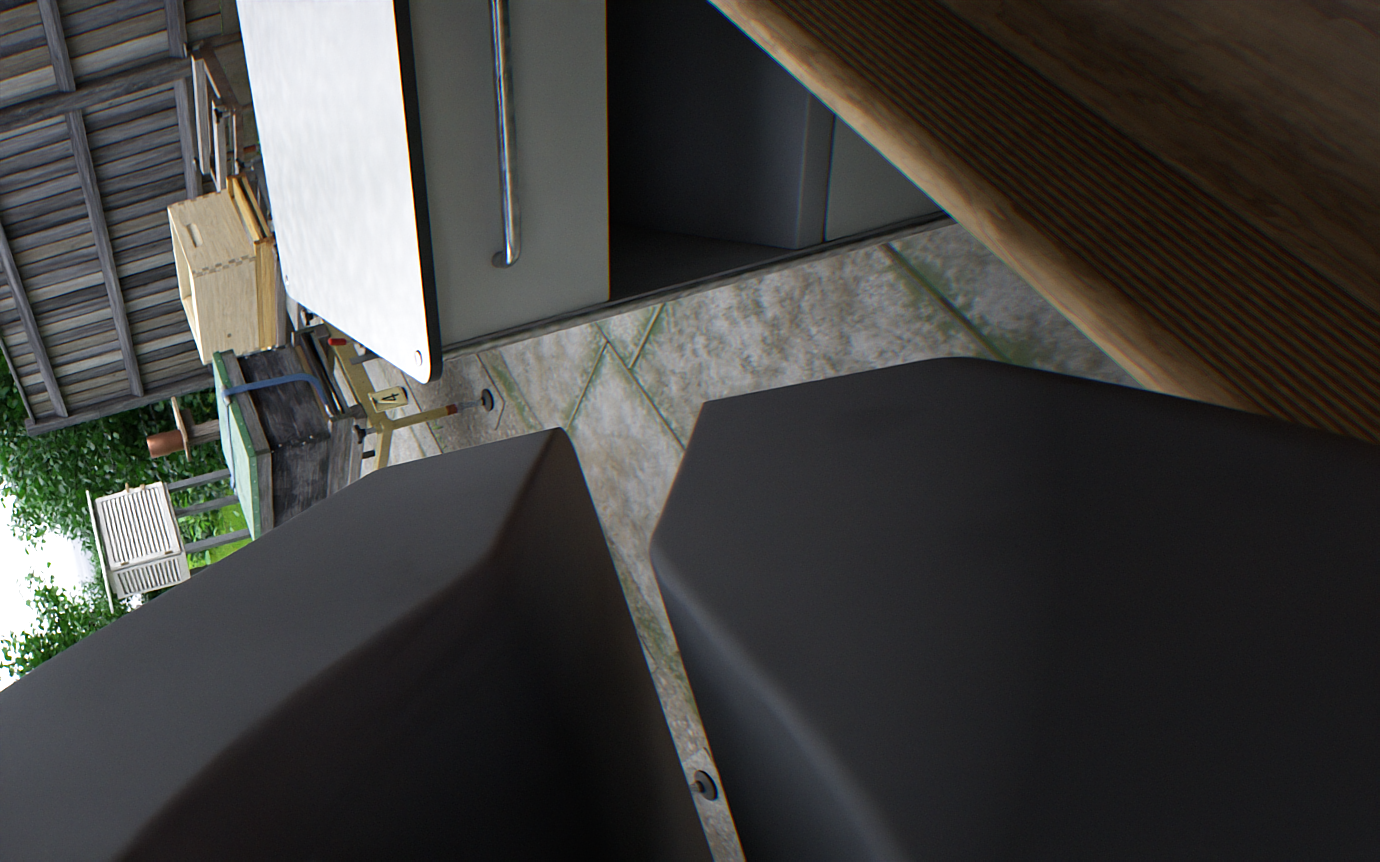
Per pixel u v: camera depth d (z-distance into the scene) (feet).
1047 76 0.869
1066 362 3.366
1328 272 0.709
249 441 9.086
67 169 15.561
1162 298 0.728
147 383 20.664
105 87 14.198
